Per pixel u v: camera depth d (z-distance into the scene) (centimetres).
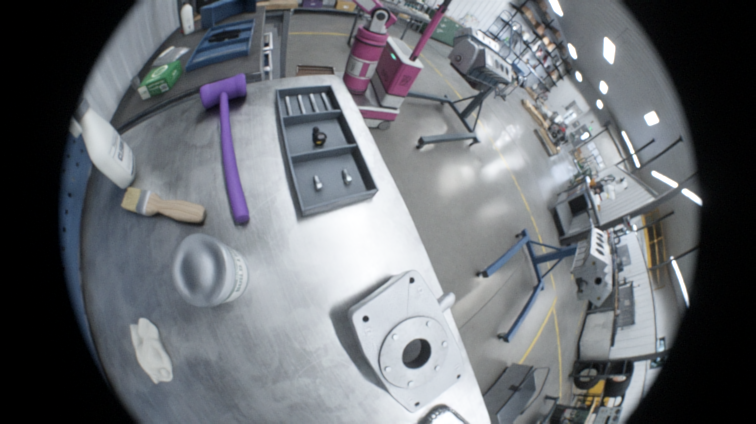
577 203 275.6
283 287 21.7
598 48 184.9
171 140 20.1
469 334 123.6
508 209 196.8
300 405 15.8
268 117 29.3
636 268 193.5
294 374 17.6
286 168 27.4
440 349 20.2
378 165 33.8
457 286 135.0
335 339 21.5
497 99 359.4
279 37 176.8
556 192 314.3
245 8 42.0
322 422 15.4
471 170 192.1
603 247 72.0
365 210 29.8
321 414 16.1
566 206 275.6
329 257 25.4
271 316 19.7
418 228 140.4
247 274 19.5
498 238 171.8
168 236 16.6
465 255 148.1
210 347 14.4
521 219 203.0
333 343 21.2
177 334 12.6
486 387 109.0
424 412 20.1
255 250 21.9
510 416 80.3
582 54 351.1
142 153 16.3
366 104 133.9
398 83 116.3
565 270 226.3
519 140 306.8
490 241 165.5
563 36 375.5
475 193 180.5
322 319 22.0
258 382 15.2
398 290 21.8
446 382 18.9
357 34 90.4
